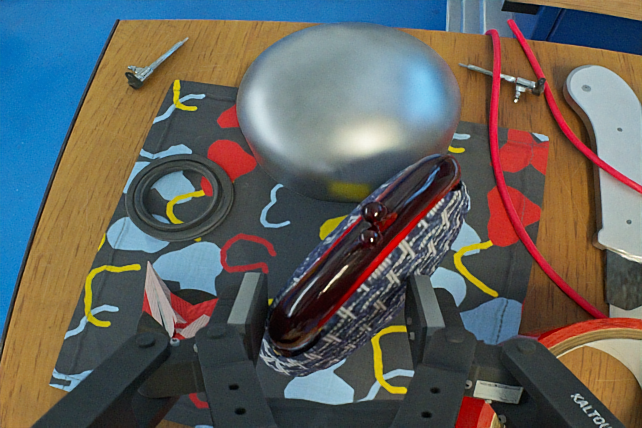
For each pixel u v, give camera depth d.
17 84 1.437
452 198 0.181
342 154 0.230
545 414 0.116
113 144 0.296
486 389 0.138
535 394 0.120
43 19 1.527
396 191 0.163
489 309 0.246
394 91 0.230
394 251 0.169
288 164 0.240
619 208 0.247
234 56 0.311
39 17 1.532
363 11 1.426
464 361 0.131
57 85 1.419
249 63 0.308
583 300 0.240
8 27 1.532
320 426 0.110
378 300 0.181
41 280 0.269
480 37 0.304
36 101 1.406
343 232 0.174
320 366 0.199
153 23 0.327
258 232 0.269
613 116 0.262
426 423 0.103
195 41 0.318
